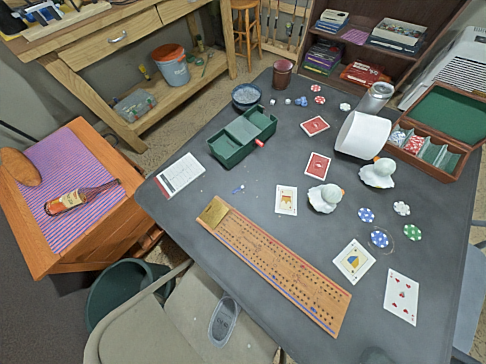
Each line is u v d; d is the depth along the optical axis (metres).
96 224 0.637
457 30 1.240
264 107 0.724
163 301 0.649
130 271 0.925
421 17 1.281
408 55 1.276
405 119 0.607
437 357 0.352
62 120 1.428
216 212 0.503
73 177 0.738
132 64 1.604
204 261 0.464
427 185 0.526
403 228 0.472
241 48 2.120
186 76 1.587
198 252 0.475
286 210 0.515
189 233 0.501
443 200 0.502
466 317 0.561
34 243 0.617
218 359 0.550
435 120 0.567
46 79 1.236
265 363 0.538
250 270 0.446
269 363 0.538
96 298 0.767
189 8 1.162
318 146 0.619
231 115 0.721
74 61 0.872
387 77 1.615
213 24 1.932
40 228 0.638
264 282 0.432
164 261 1.096
